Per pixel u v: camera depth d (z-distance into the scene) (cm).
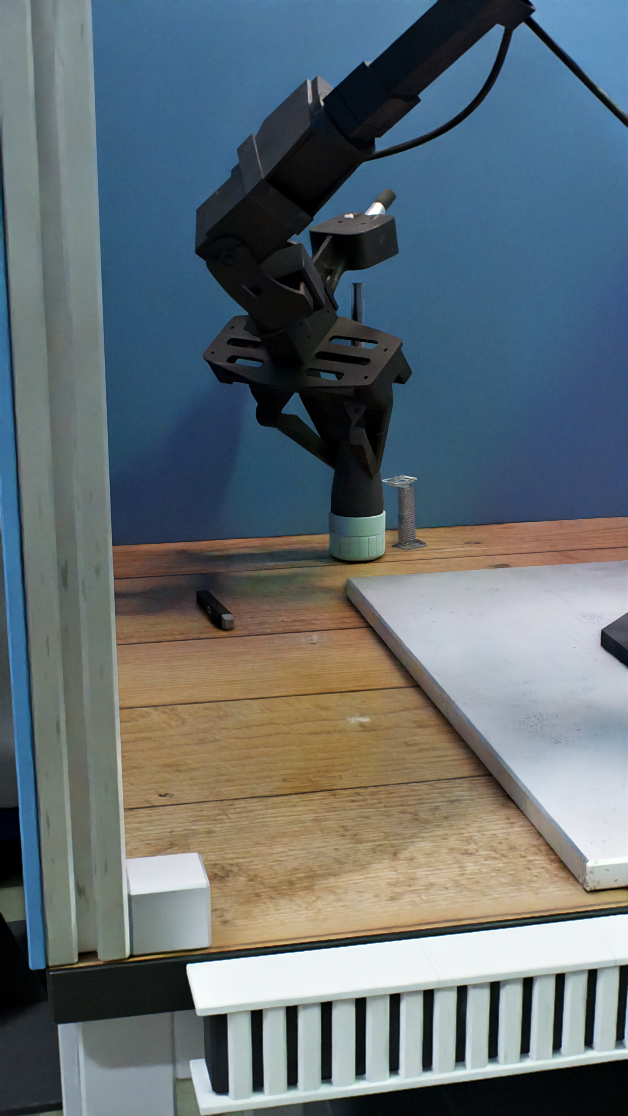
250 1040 52.9
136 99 104.5
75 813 53.3
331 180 88.8
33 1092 163.7
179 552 110.2
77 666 52.0
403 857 62.4
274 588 101.0
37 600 50.4
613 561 101.9
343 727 76.5
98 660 51.4
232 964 54.7
